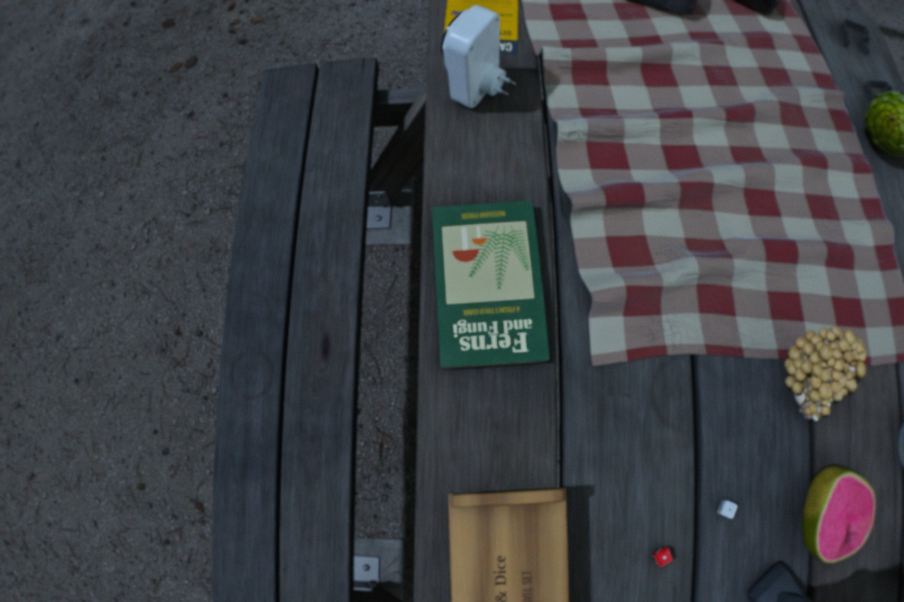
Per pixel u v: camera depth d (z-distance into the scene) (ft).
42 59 5.830
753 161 2.011
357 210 3.226
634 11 2.225
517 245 1.967
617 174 2.050
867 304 1.849
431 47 2.256
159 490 4.436
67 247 5.063
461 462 1.881
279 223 3.256
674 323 1.912
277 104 3.455
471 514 1.694
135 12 5.772
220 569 2.851
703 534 1.749
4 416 4.735
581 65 2.128
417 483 1.882
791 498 1.736
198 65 5.398
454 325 1.925
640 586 1.733
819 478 1.609
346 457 2.931
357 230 3.198
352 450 2.948
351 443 2.949
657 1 2.160
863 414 1.765
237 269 3.217
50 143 5.429
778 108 2.028
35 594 4.306
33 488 4.541
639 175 2.041
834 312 1.858
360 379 4.491
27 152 5.455
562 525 1.661
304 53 5.271
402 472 4.308
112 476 4.498
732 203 1.986
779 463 1.769
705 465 1.799
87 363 4.755
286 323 3.136
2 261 5.144
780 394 1.821
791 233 1.940
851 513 1.569
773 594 1.590
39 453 4.611
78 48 5.763
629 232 1.997
